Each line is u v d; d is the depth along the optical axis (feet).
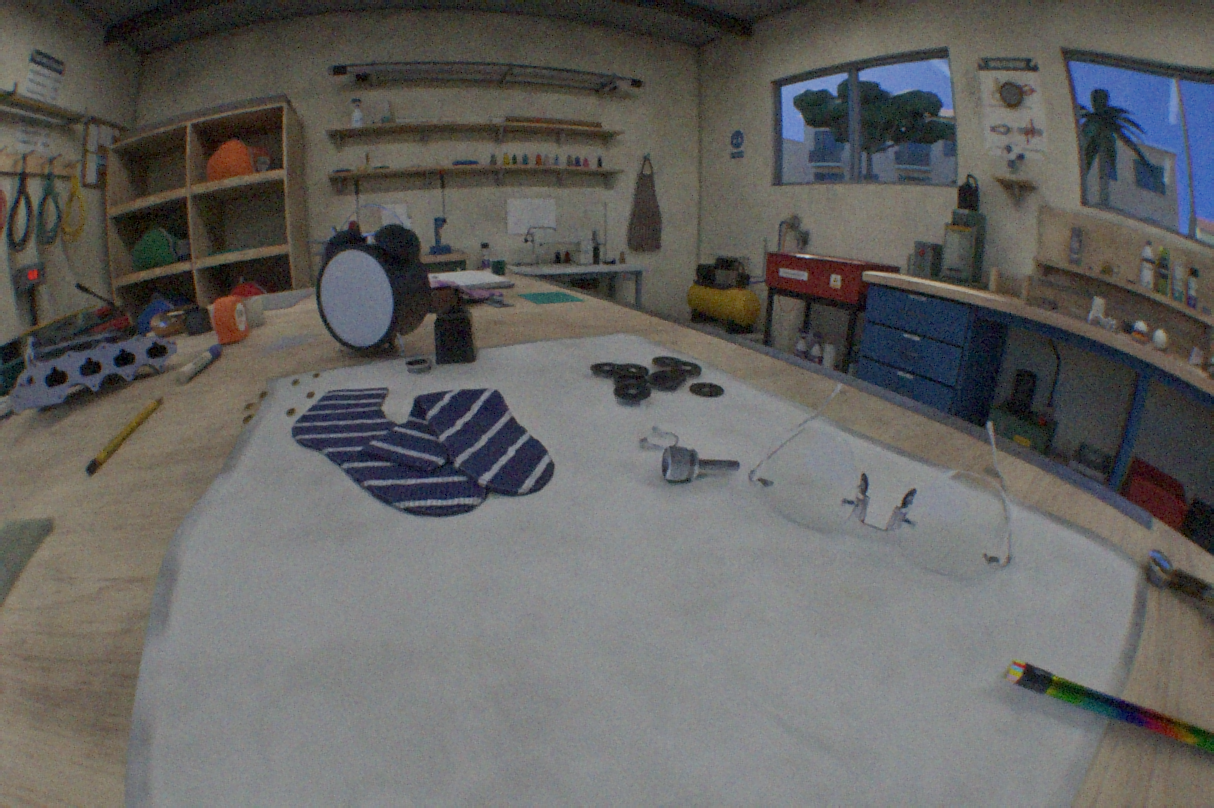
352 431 0.912
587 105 11.370
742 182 11.722
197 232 7.347
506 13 9.698
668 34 11.140
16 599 0.270
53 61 2.504
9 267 3.086
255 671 0.353
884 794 0.228
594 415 1.021
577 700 0.371
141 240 6.784
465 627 0.456
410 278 1.470
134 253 6.787
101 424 0.934
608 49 10.991
